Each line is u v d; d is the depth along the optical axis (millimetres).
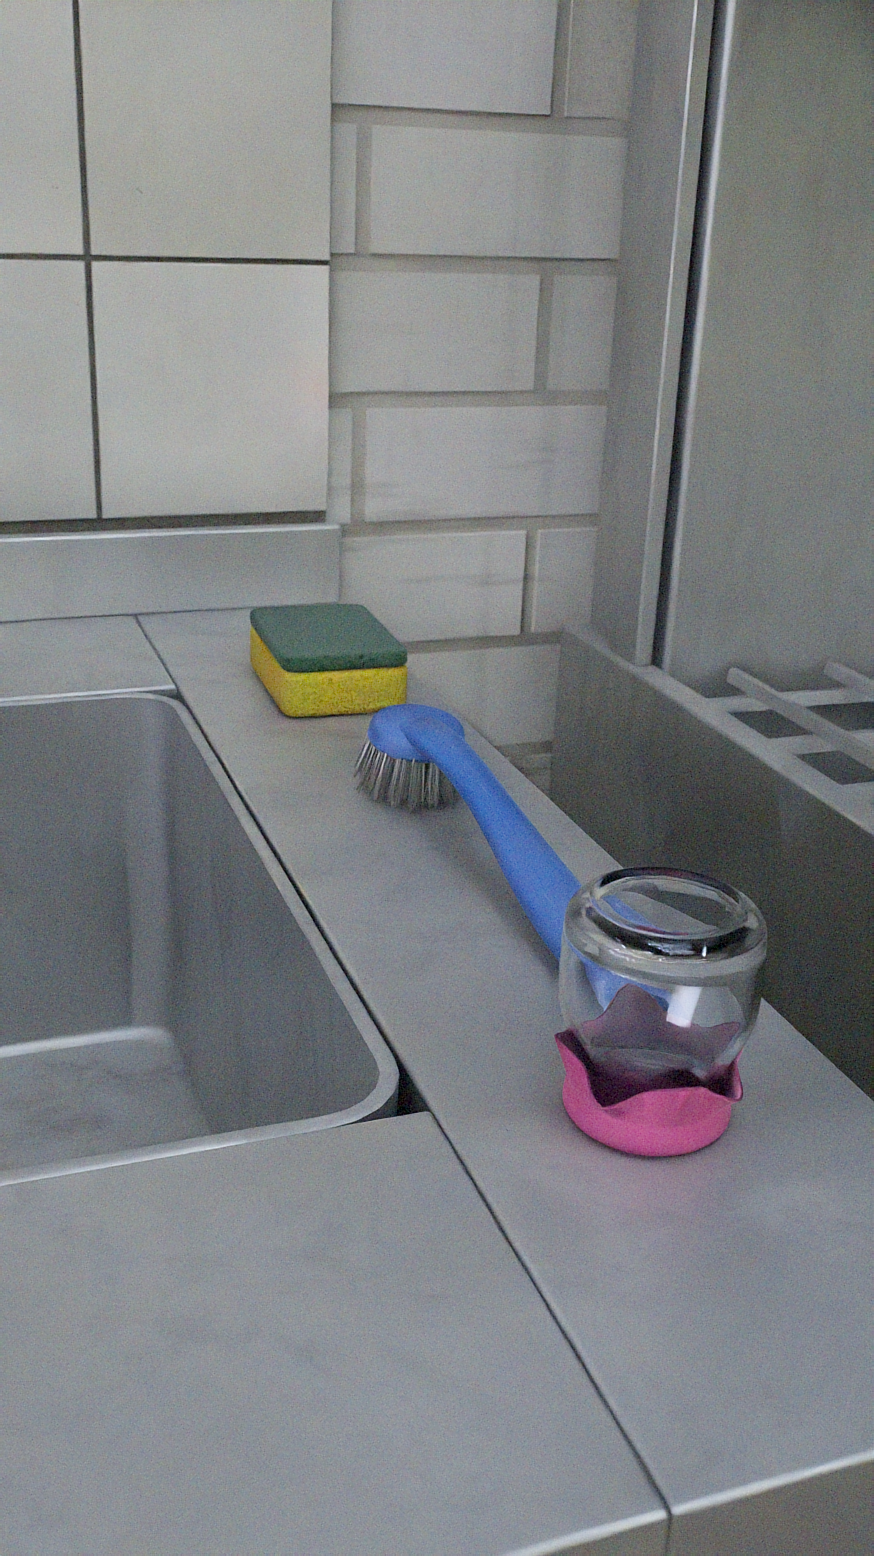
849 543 919
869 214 843
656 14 845
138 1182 400
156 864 801
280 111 861
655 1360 346
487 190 928
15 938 796
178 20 826
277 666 748
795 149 814
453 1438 322
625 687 915
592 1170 412
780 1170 415
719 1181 410
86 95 824
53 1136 746
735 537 890
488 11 889
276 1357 343
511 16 895
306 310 907
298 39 850
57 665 808
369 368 944
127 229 856
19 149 823
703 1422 329
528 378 982
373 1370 340
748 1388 339
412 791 633
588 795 980
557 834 624
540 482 1011
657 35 846
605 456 956
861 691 907
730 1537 316
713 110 798
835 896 723
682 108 799
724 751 810
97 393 883
